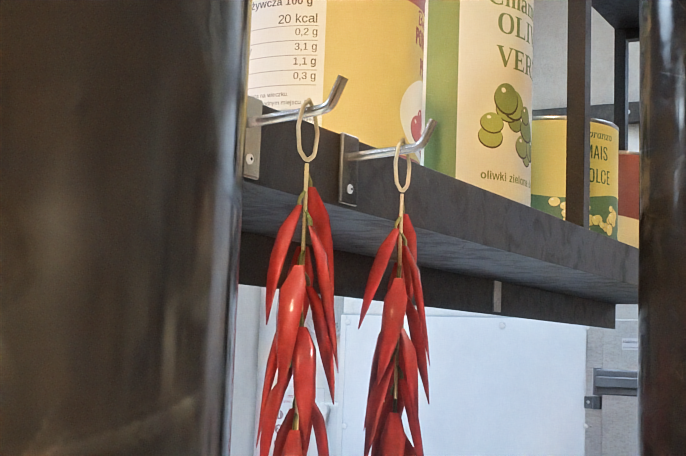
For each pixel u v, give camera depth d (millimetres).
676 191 803
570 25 1134
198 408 195
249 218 776
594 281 1288
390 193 722
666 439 787
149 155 186
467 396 2988
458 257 1031
